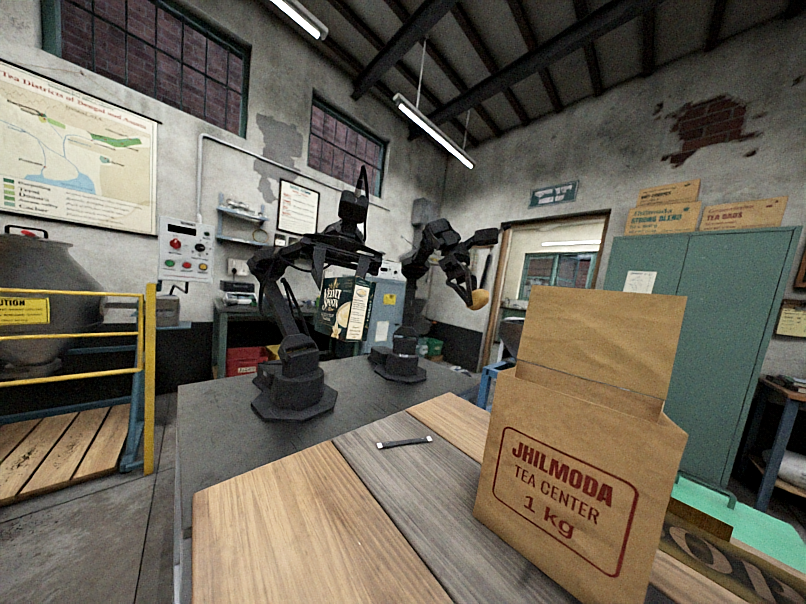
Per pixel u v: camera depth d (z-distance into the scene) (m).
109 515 0.937
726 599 0.248
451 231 0.520
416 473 0.368
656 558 0.282
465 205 3.334
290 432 0.493
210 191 1.816
